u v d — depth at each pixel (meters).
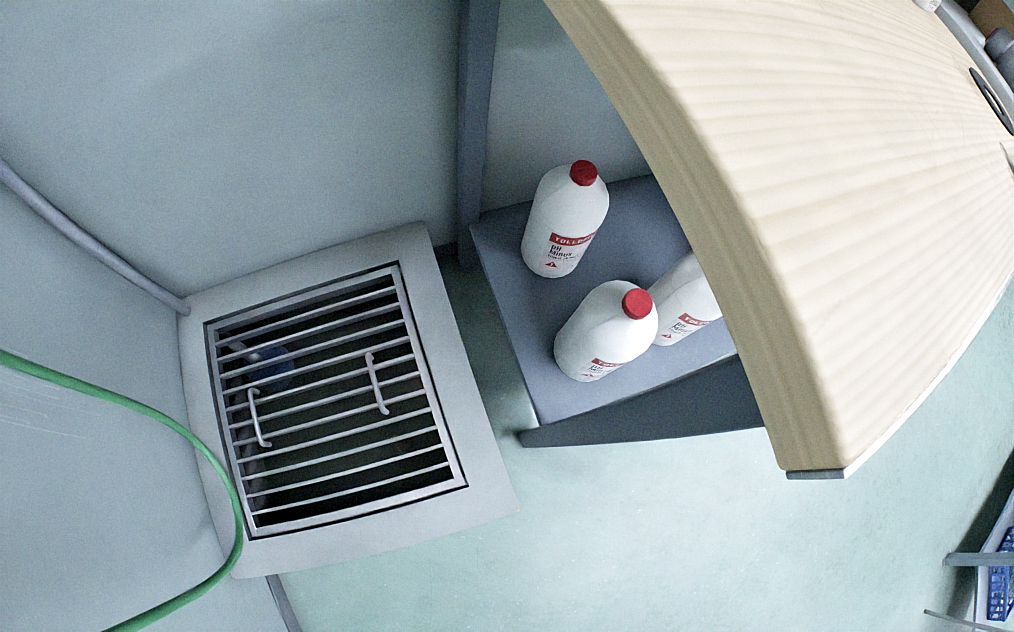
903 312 0.129
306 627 0.734
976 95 0.259
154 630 0.324
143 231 0.530
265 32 0.360
